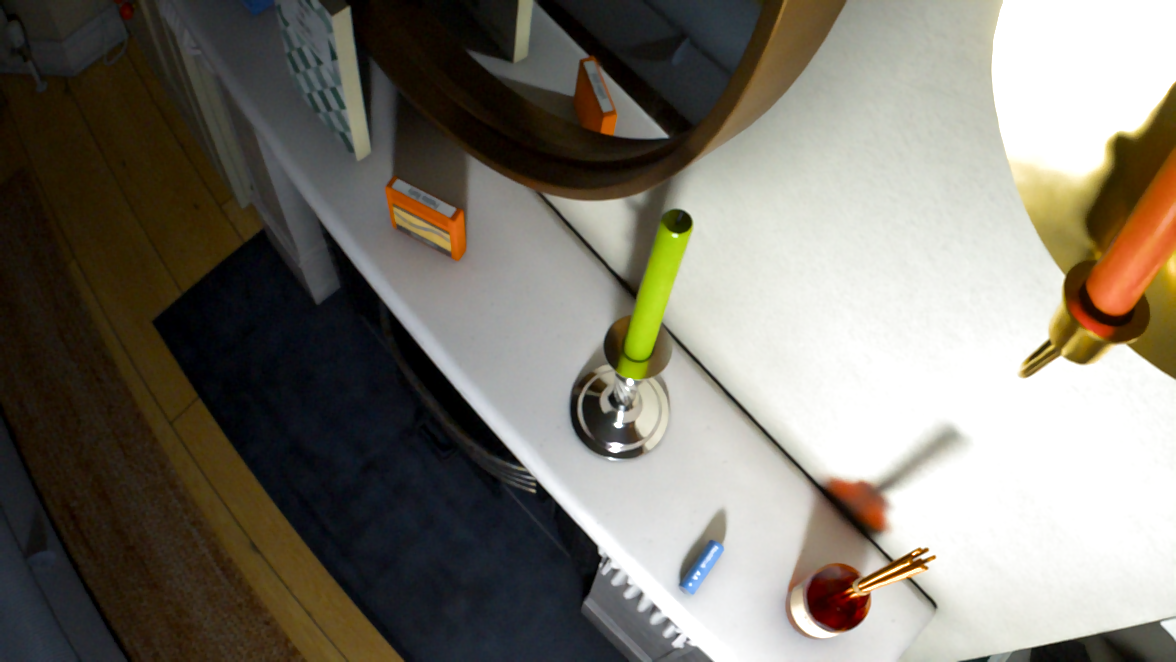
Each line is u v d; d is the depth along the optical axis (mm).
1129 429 480
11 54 1153
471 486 1671
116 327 1364
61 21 1217
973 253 461
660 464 717
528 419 677
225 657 1348
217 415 1448
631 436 697
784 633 724
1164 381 439
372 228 651
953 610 785
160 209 1459
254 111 618
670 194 604
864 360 597
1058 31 306
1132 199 351
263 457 1478
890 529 751
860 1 383
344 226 640
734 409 759
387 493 1587
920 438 621
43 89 1312
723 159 537
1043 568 639
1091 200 358
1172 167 266
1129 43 301
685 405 740
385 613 1527
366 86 674
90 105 1387
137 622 1269
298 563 1473
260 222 1578
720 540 722
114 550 1272
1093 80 320
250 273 1538
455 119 654
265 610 1415
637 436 700
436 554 1604
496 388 671
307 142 637
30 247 1262
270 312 1545
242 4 626
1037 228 372
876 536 778
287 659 1410
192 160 1516
